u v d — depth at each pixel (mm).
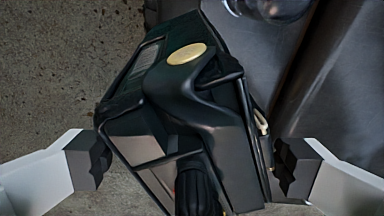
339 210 63
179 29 124
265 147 72
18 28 1340
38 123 1804
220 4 342
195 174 67
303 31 382
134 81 83
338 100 382
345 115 404
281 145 78
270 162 77
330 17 314
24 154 2024
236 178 82
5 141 1918
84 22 1331
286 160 74
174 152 70
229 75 54
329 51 329
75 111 1738
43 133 1872
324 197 67
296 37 377
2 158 2050
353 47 318
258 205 93
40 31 1357
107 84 1597
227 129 66
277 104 449
